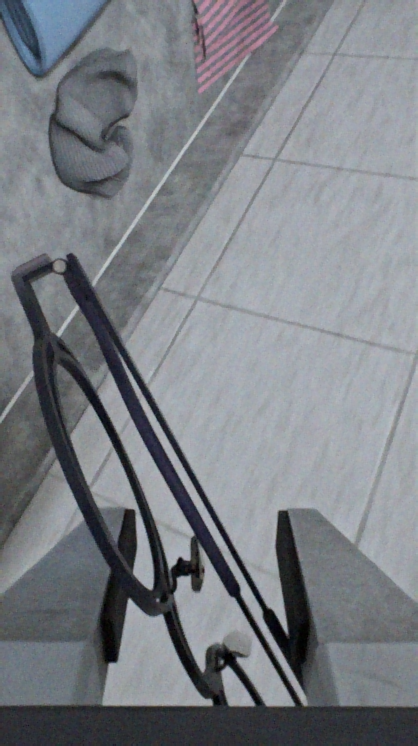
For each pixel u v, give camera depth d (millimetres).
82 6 350
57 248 439
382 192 506
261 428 402
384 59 615
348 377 410
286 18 678
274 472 382
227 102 608
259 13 644
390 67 605
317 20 667
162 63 498
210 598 345
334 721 53
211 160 559
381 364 411
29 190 394
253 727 52
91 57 399
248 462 389
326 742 51
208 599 345
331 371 416
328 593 87
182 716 53
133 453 411
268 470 383
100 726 52
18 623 80
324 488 369
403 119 555
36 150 389
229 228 520
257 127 599
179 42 513
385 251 468
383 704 67
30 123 377
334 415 396
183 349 454
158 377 444
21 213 393
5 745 51
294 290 464
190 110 566
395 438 378
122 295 482
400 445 375
